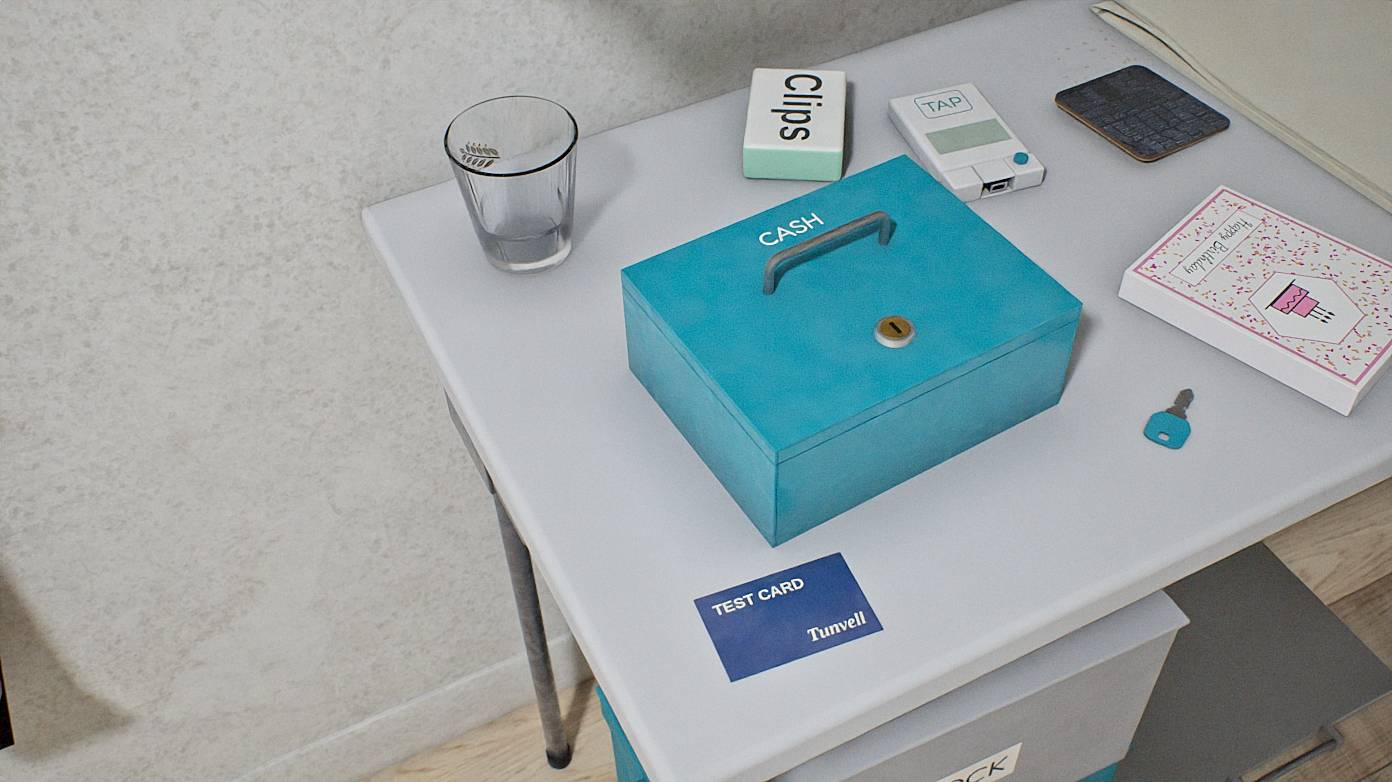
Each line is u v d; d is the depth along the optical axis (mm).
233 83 878
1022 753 1100
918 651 692
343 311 1042
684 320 748
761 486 717
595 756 1470
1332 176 949
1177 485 762
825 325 742
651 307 757
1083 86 1014
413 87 941
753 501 736
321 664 1312
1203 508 751
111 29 819
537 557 758
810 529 748
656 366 790
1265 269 851
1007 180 950
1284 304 829
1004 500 758
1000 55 1065
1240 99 1005
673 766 652
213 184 919
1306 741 1459
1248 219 885
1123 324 853
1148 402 807
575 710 1510
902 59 1065
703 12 1013
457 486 1234
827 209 810
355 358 1078
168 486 1076
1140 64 1051
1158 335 845
